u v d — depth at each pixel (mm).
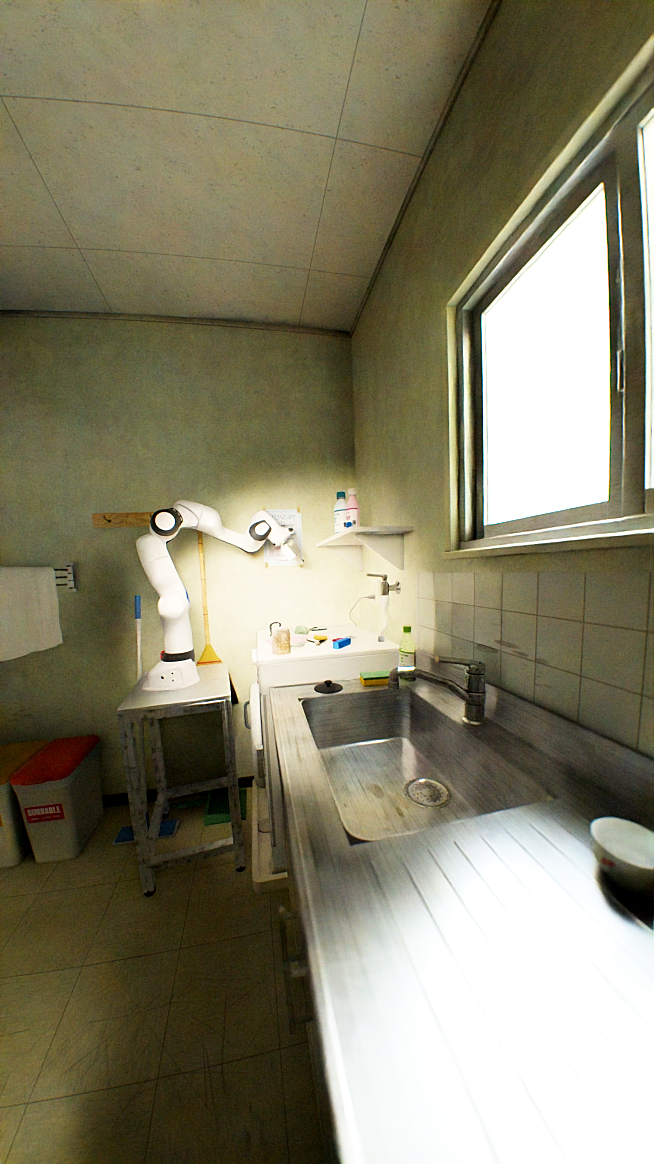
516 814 486
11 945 980
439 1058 232
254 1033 784
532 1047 234
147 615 1623
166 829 1481
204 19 603
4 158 812
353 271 1314
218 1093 674
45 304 1356
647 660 467
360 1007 268
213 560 1663
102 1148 581
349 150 885
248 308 1488
